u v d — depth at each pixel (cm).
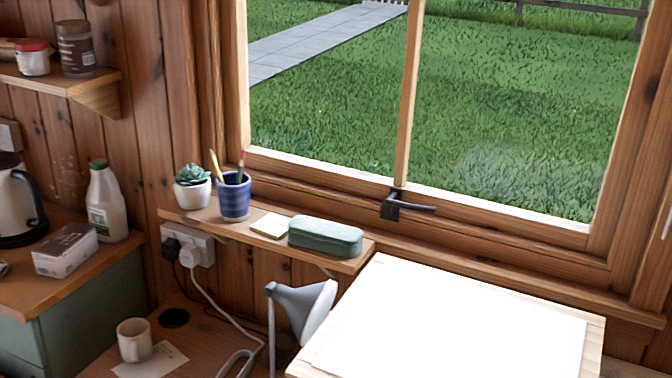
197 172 137.0
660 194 106.0
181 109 141.5
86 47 137.2
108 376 140.6
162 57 139.2
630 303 113.3
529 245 121.3
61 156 169.4
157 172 155.4
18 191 155.0
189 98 139.2
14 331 143.9
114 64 146.5
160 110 146.1
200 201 137.8
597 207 114.9
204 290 166.5
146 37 138.7
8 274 147.6
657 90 101.4
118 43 143.2
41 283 144.9
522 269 122.8
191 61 136.4
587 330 103.6
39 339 142.4
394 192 131.6
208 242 154.5
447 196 129.3
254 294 158.9
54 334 146.2
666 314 112.4
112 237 160.1
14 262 152.1
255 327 157.8
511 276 120.6
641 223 109.5
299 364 93.7
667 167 103.7
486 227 126.7
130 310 170.7
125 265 164.2
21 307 136.8
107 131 157.2
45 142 169.9
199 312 162.3
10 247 156.9
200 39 134.9
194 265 154.6
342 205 136.8
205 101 141.5
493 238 124.1
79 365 156.8
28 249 157.5
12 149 172.2
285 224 133.4
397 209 130.4
